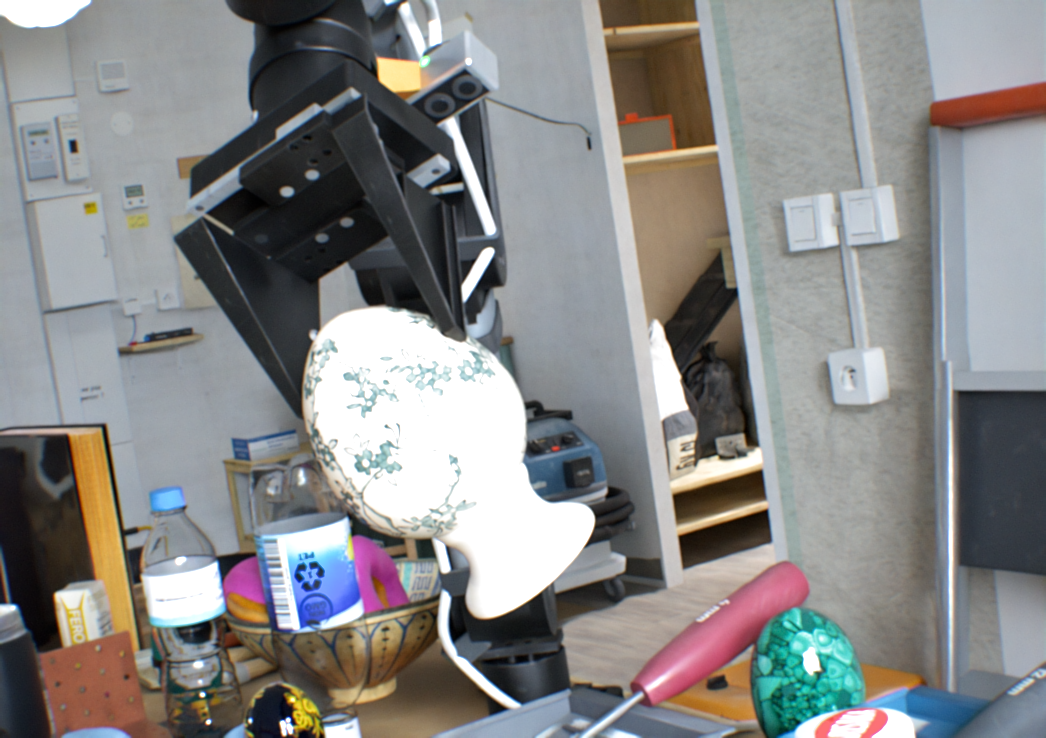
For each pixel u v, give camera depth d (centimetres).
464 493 65.5
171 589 122.3
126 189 598.7
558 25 491.1
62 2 452.1
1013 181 214.5
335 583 115.7
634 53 562.7
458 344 66.6
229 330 623.0
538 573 67.3
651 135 520.2
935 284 218.4
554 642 111.5
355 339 65.7
